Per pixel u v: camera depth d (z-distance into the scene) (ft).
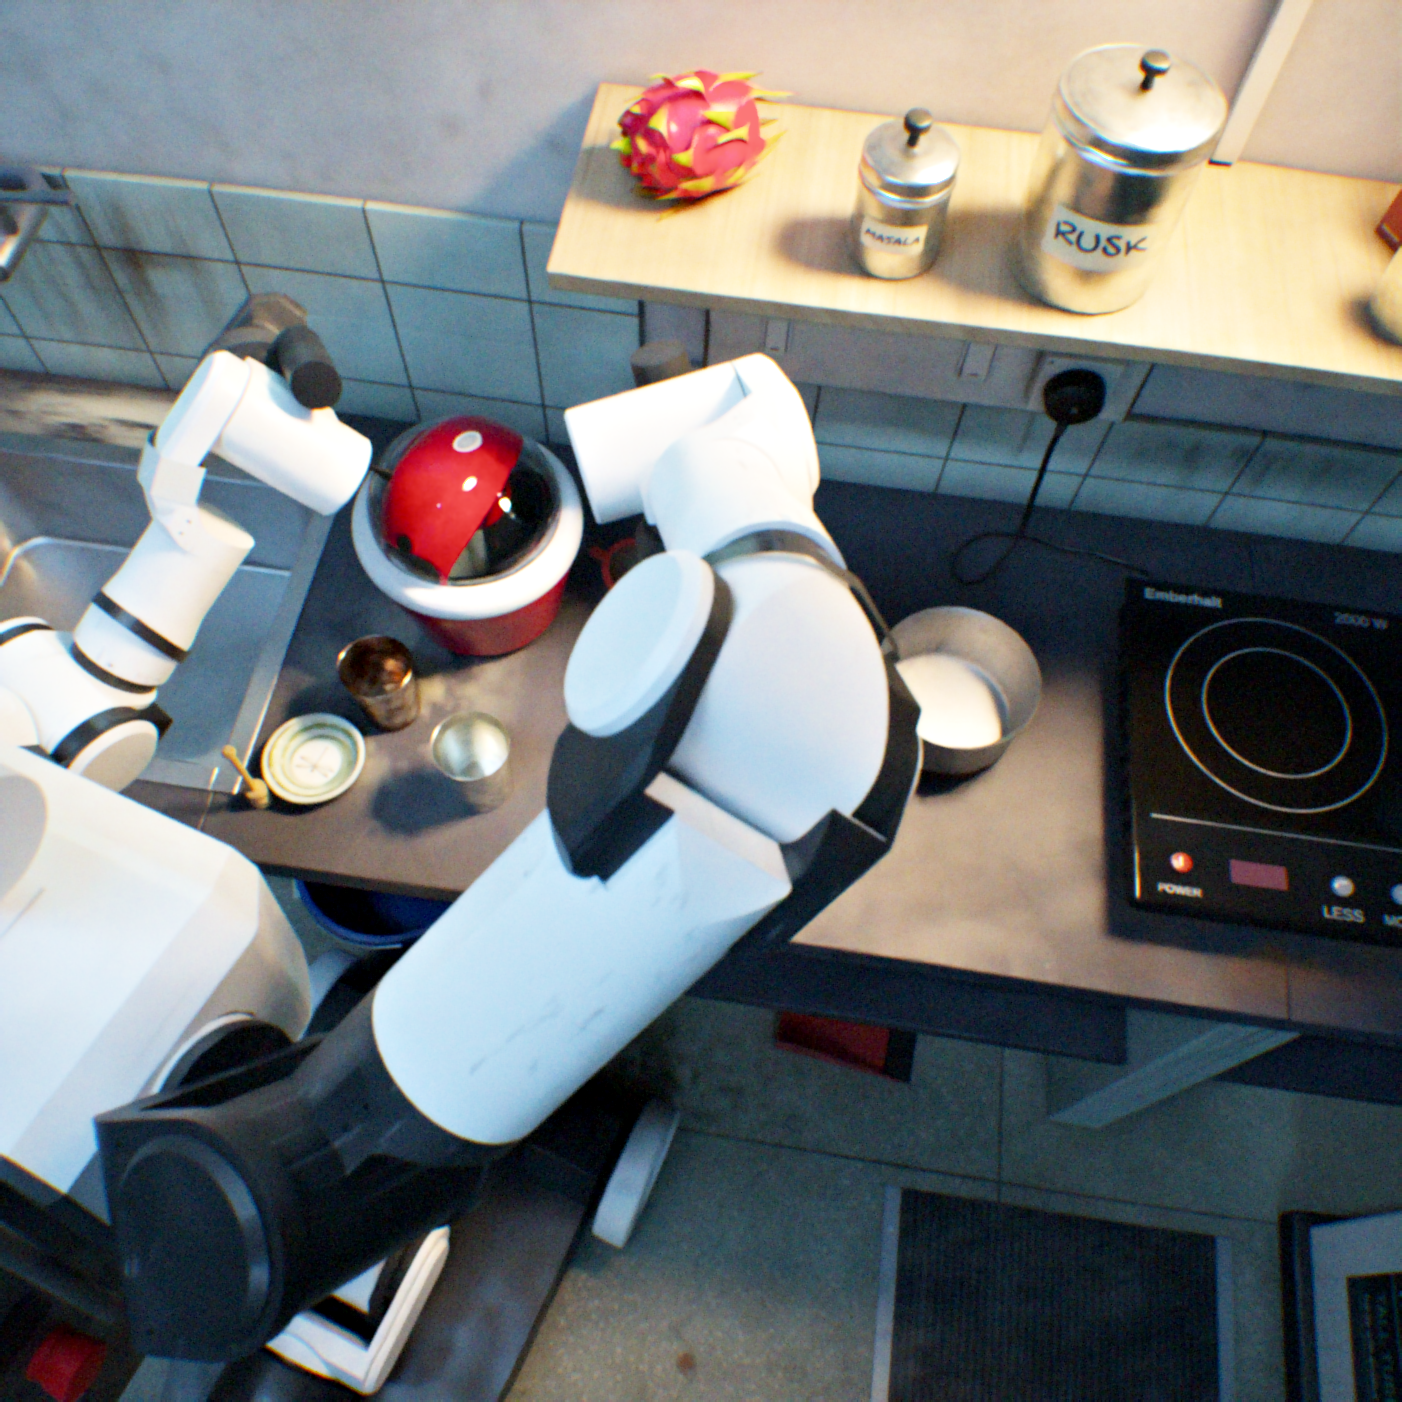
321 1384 4.479
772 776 1.429
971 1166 5.932
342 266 3.887
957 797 3.855
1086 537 4.350
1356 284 2.918
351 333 4.155
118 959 1.771
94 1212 1.709
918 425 4.129
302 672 4.015
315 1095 1.599
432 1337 5.038
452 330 4.066
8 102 3.536
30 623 2.844
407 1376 4.967
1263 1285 5.700
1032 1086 6.118
